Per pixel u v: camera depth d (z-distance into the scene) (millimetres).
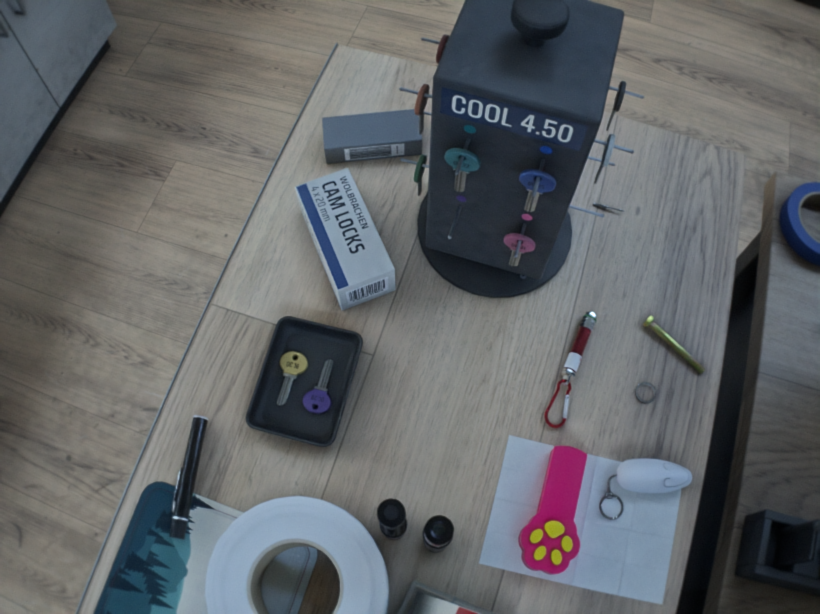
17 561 1461
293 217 770
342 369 696
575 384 693
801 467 713
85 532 1495
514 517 640
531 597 609
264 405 680
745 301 1042
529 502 645
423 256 751
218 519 636
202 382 693
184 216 1834
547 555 606
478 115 510
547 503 625
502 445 668
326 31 2106
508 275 732
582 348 693
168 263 1777
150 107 1989
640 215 773
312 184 728
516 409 683
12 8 1560
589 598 608
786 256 821
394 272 695
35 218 1835
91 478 1547
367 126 784
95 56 2037
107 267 1772
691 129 1960
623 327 718
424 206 768
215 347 708
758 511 665
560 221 601
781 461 717
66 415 1608
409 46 2079
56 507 1517
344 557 573
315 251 753
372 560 573
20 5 1542
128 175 1890
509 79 488
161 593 606
